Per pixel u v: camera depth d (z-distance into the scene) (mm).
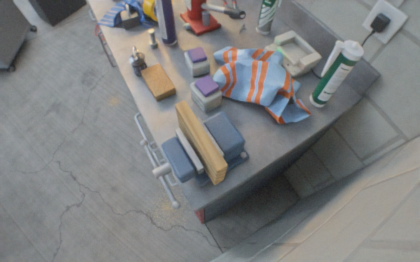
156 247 1232
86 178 1409
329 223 450
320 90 575
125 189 1387
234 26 778
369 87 615
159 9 600
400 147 594
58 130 1570
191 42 734
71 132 1565
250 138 576
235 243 1253
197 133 419
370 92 628
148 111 608
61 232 1237
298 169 1248
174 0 855
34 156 1466
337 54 466
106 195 1364
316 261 307
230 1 855
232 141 467
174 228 1287
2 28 1704
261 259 542
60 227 1251
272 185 1418
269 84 548
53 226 1251
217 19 796
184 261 1200
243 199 1272
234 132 477
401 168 414
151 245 1236
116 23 771
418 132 538
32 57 1939
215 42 736
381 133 652
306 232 512
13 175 1392
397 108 567
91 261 1172
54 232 1234
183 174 434
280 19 803
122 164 1464
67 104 1680
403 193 304
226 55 629
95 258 1181
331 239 352
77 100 1698
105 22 788
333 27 640
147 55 705
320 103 608
